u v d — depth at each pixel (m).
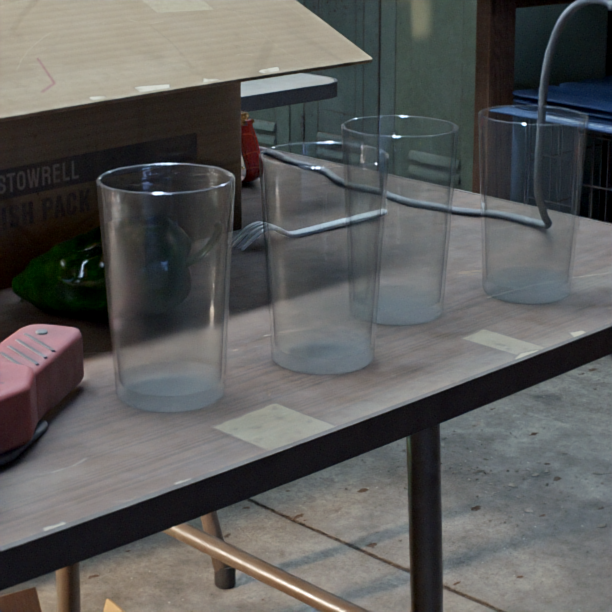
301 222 1.168
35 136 0.987
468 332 0.912
